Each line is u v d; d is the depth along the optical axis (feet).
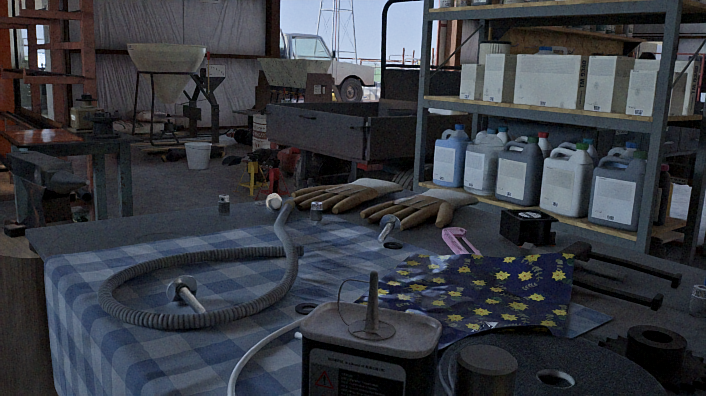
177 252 2.522
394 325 1.092
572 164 7.477
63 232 2.754
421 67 9.261
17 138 8.057
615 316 2.033
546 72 7.620
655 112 6.477
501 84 8.163
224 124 32.338
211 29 30.773
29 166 6.270
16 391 6.159
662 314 2.062
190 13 29.953
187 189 16.993
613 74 6.898
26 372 6.110
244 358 1.606
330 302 1.157
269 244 2.686
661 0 6.296
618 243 6.975
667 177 7.225
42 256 2.463
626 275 2.335
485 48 9.220
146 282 2.168
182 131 30.658
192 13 30.016
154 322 1.775
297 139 12.697
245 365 1.604
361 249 2.666
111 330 1.763
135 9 28.230
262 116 22.447
